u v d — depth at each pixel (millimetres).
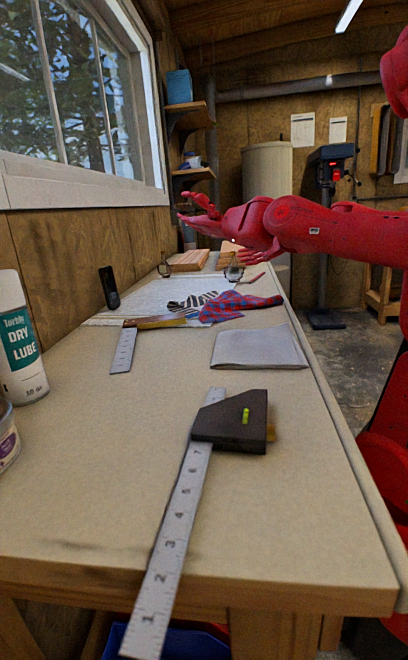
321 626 290
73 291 794
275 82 2736
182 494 292
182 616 308
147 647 188
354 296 3387
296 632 295
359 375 2128
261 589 233
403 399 730
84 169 1050
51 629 648
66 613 706
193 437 357
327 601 229
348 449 343
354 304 3416
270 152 2589
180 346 639
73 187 785
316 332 2872
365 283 3233
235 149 3053
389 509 892
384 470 779
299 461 332
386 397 759
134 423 416
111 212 1041
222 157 3092
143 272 1356
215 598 244
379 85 2728
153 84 1584
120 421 423
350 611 230
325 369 2242
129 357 597
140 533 271
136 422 418
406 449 765
